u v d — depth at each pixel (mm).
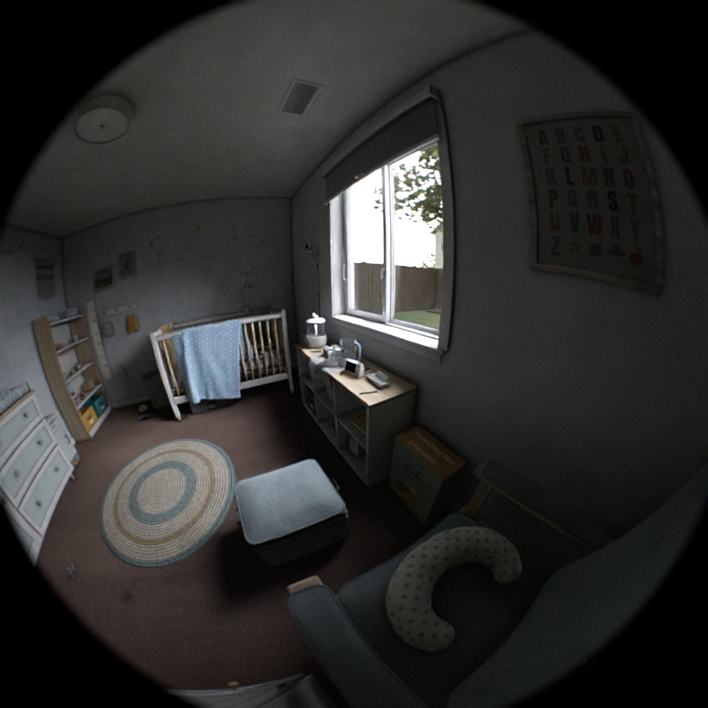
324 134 1053
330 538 797
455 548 403
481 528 449
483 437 827
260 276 2489
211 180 1388
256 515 671
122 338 1687
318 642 169
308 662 282
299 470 923
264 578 642
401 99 628
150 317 1858
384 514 1043
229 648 260
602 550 151
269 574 668
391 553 810
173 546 645
